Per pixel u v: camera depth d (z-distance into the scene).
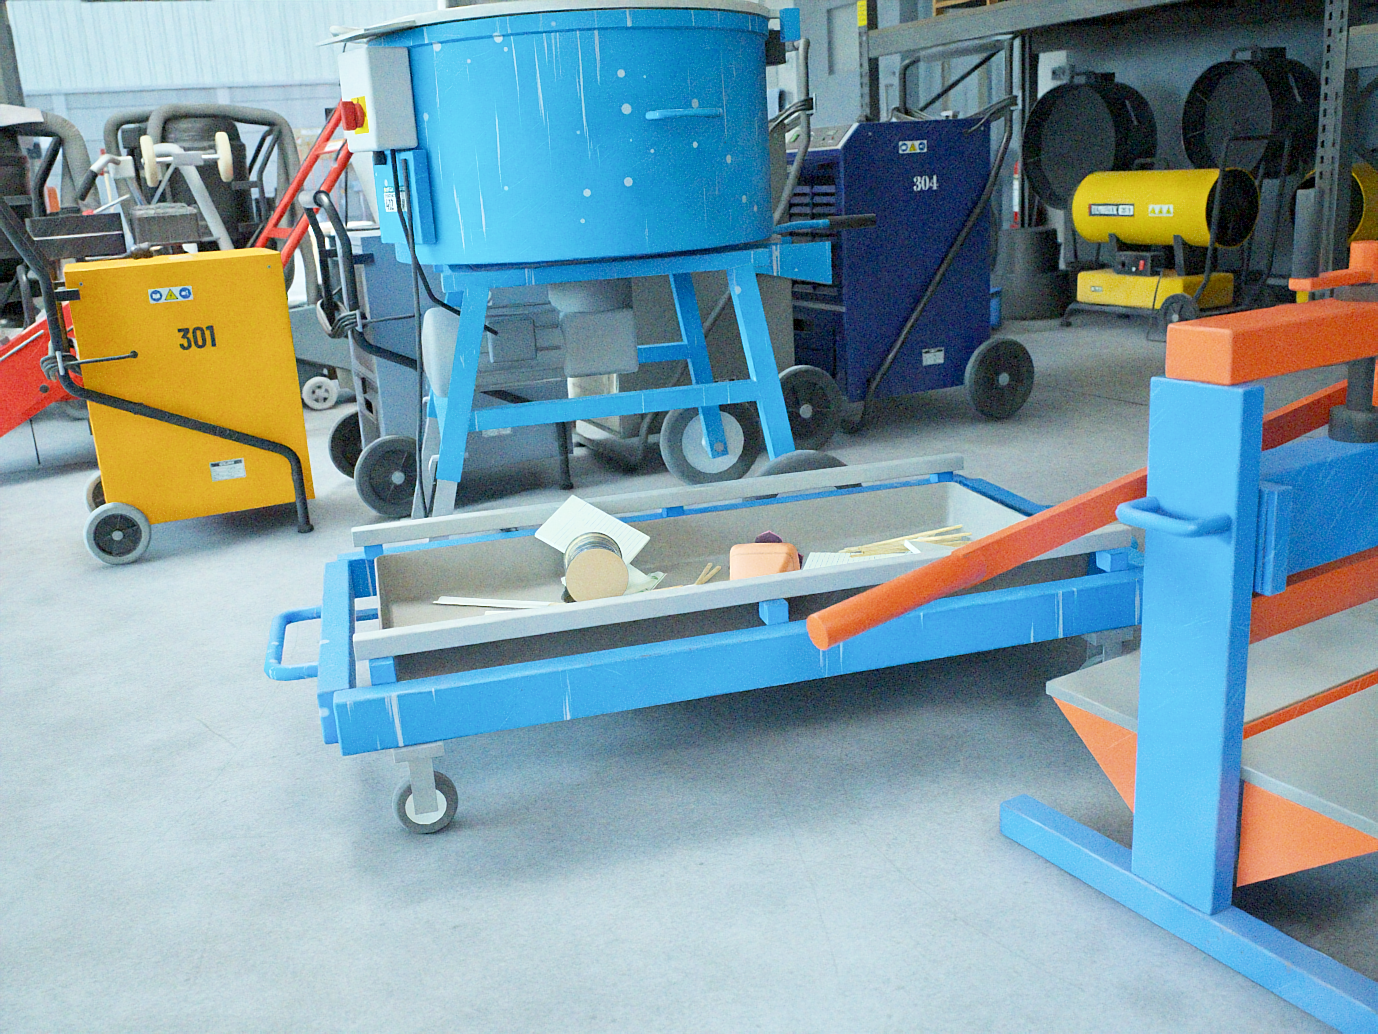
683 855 1.456
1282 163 4.761
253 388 2.843
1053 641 2.015
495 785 1.653
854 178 3.389
